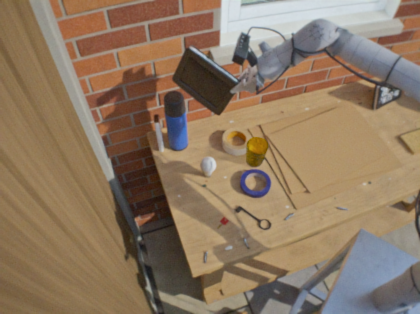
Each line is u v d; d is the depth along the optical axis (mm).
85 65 1002
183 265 1884
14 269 304
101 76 1059
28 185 424
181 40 1057
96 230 796
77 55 967
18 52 515
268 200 1163
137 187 1673
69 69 895
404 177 1217
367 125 1362
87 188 842
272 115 1398
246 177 1190
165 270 1866
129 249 1386
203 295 1636
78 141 949
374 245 1040
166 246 1951
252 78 825
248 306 1749
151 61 1085
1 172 365
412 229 1996
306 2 1164
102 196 1144
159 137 1210
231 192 1182
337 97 1469
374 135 1330
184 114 1140
